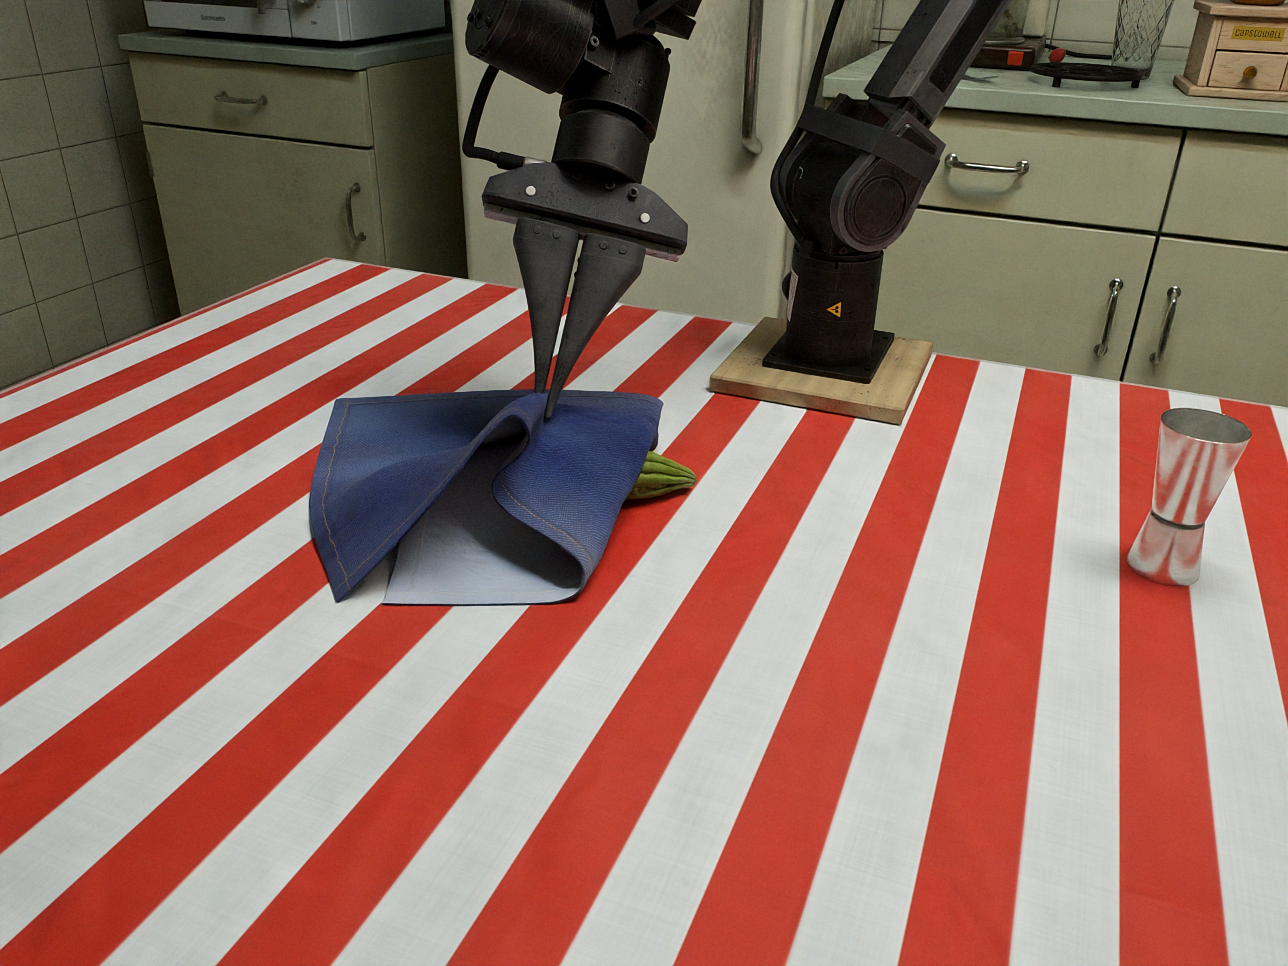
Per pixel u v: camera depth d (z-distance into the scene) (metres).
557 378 0.591
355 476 0.616
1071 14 1.777
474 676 0.465
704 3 1.437
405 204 2.096
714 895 0.364
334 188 2.021
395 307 0.893
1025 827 0.395
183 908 0.354
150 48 2.023
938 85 0.686
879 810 0.401
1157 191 1.372
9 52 2.081
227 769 0.412
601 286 0.595
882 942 0.349
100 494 0.599
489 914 0.355
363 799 0.399
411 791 0.404
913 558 0.561
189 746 0.422
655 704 0.452
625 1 0.576
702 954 0.343
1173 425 0.538
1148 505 0.619
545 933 0.349
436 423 0.690
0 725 0.430
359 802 0.398
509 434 0.584
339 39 1.898
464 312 0.886
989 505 0.614
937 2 0.681
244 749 0.421
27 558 0.539
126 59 2.335
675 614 0.510
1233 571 0.557
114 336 2.453
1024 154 1.413
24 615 0.497
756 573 0.544
